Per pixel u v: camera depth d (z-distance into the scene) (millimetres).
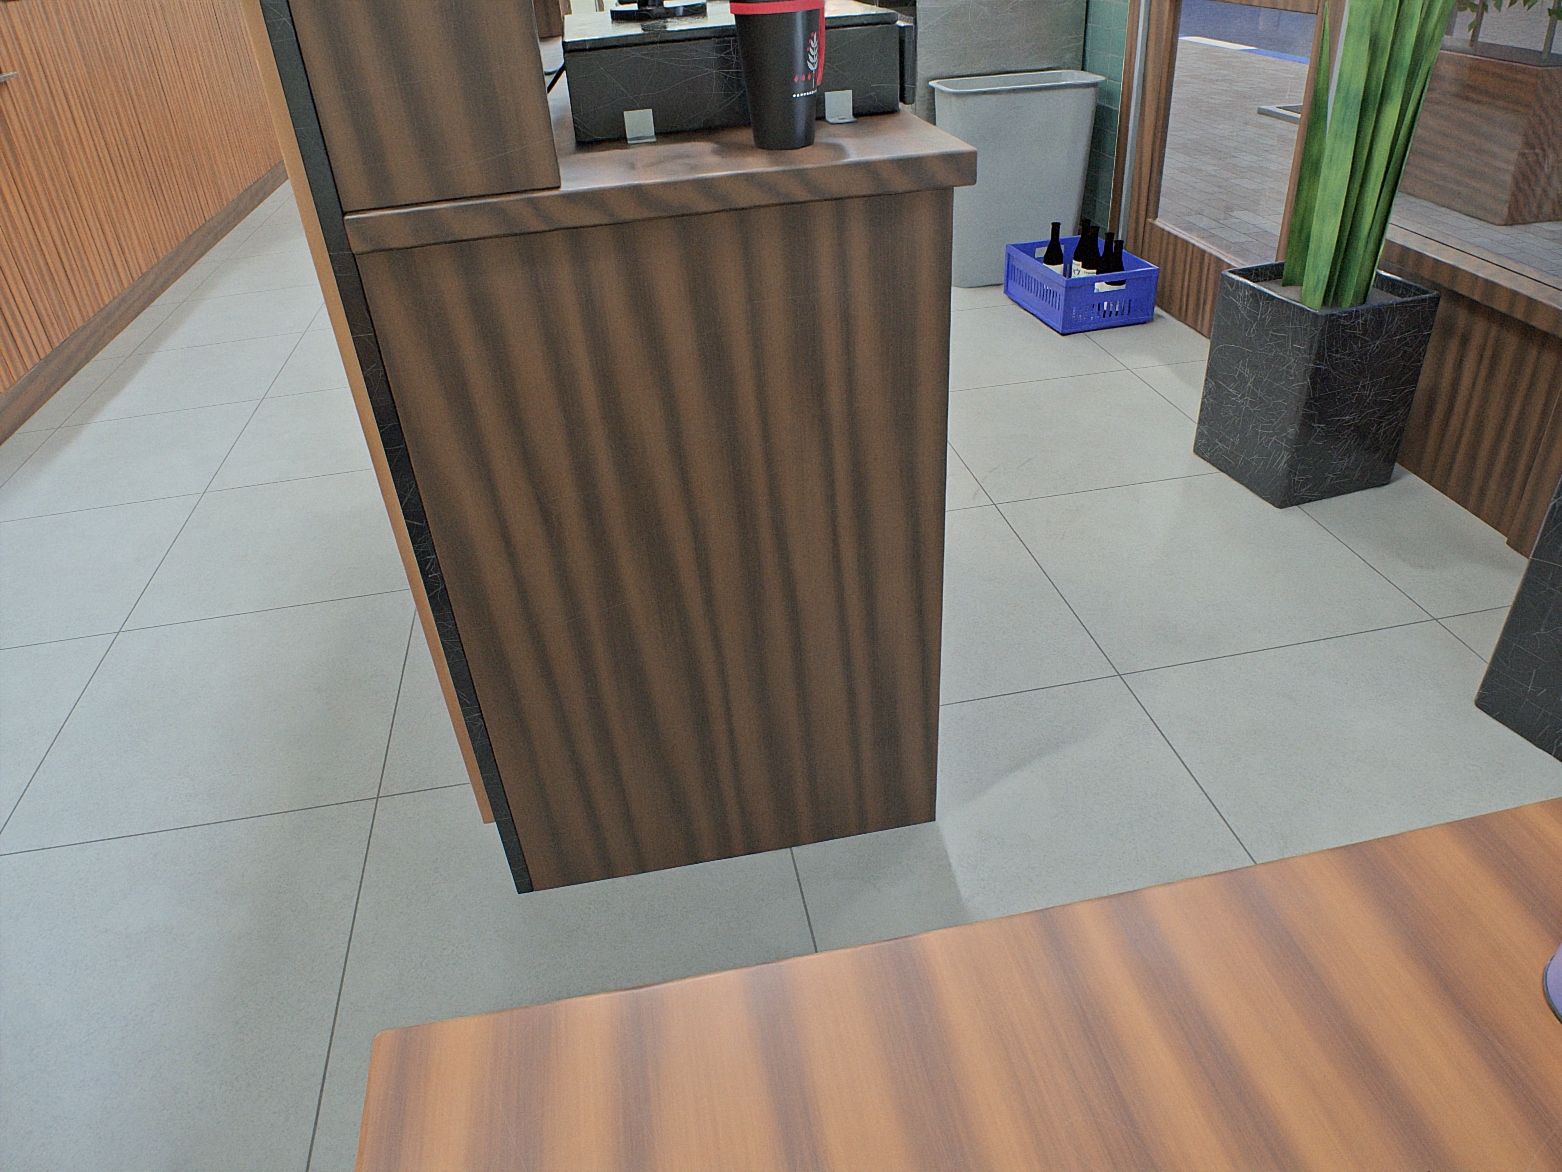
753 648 1241
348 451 2639
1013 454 2388
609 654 1209
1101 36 3207
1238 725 1582
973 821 1456
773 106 982
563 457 1067
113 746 1705
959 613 1877
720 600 1196
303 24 821
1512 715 1518
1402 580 1874
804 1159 340
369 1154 349
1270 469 2103
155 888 1436
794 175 947
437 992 1271
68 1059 1210
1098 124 3326
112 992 1290
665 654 1223
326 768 1631
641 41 1059
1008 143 3157
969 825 1450
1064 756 1552
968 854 1406
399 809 1545
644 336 1014
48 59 3355
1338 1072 351
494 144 897
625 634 1198
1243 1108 343
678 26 1090
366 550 2205
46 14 3367
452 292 958
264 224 4952
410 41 842
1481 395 1979
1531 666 1469
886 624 1256
